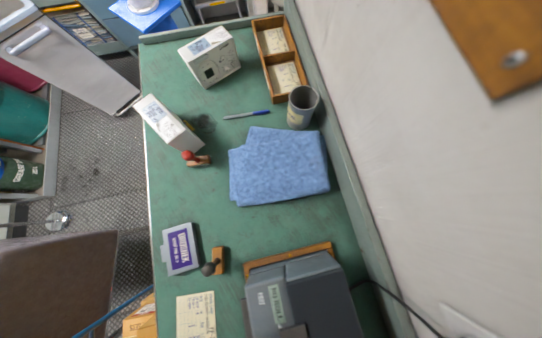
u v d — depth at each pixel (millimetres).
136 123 1448
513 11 98
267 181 370
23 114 1264
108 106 1302
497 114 125
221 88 467
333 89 364
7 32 788
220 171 412
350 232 380
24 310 592
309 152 389
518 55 99
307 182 368
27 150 1301
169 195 398
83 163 1363
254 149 392
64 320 694
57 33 898
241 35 511
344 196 387
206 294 349
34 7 791
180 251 355
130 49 1518
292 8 444
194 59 385
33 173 1242
